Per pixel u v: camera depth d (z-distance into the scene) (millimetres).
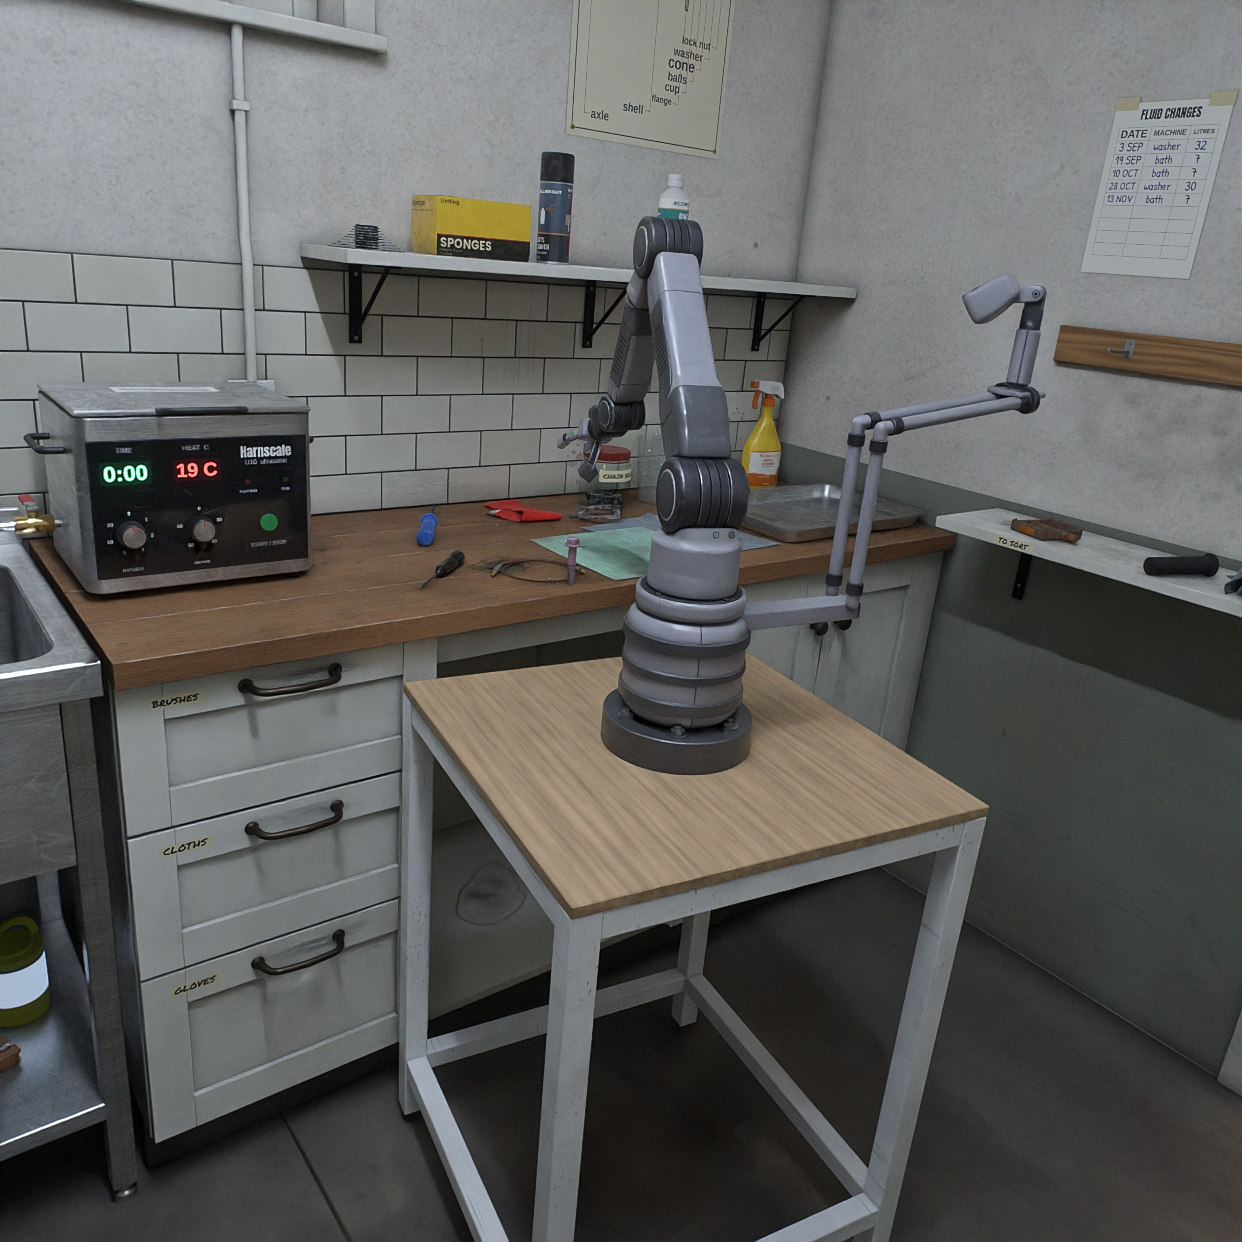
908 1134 1463
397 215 1905
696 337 1304
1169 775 1997
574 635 1752
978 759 2341
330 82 1761
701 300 1327
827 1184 1696
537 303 2133
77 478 1389
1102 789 2111
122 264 1649
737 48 2246
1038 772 2223
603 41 2045
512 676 1553
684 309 1313
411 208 1862
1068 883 2204
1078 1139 1831
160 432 1423
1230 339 1802
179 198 1677
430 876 1592
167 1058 1505
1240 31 1724
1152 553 1925
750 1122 1805
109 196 1616
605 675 1586
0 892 1854
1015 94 2050
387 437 2024
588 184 2128
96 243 1626
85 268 1620
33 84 1513
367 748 1547
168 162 1651
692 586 1259
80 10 1519
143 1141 1665
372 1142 1700
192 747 1385
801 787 1294
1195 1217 1694
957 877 1308
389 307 1942
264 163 1738
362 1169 1649
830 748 1408
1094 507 2041
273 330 1826
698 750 1289
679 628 1264
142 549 1454
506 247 1864
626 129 2140
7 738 1231
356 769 1547
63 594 1484
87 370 1667
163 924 1433
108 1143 1511
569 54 2012
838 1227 1464
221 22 1634
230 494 1506
